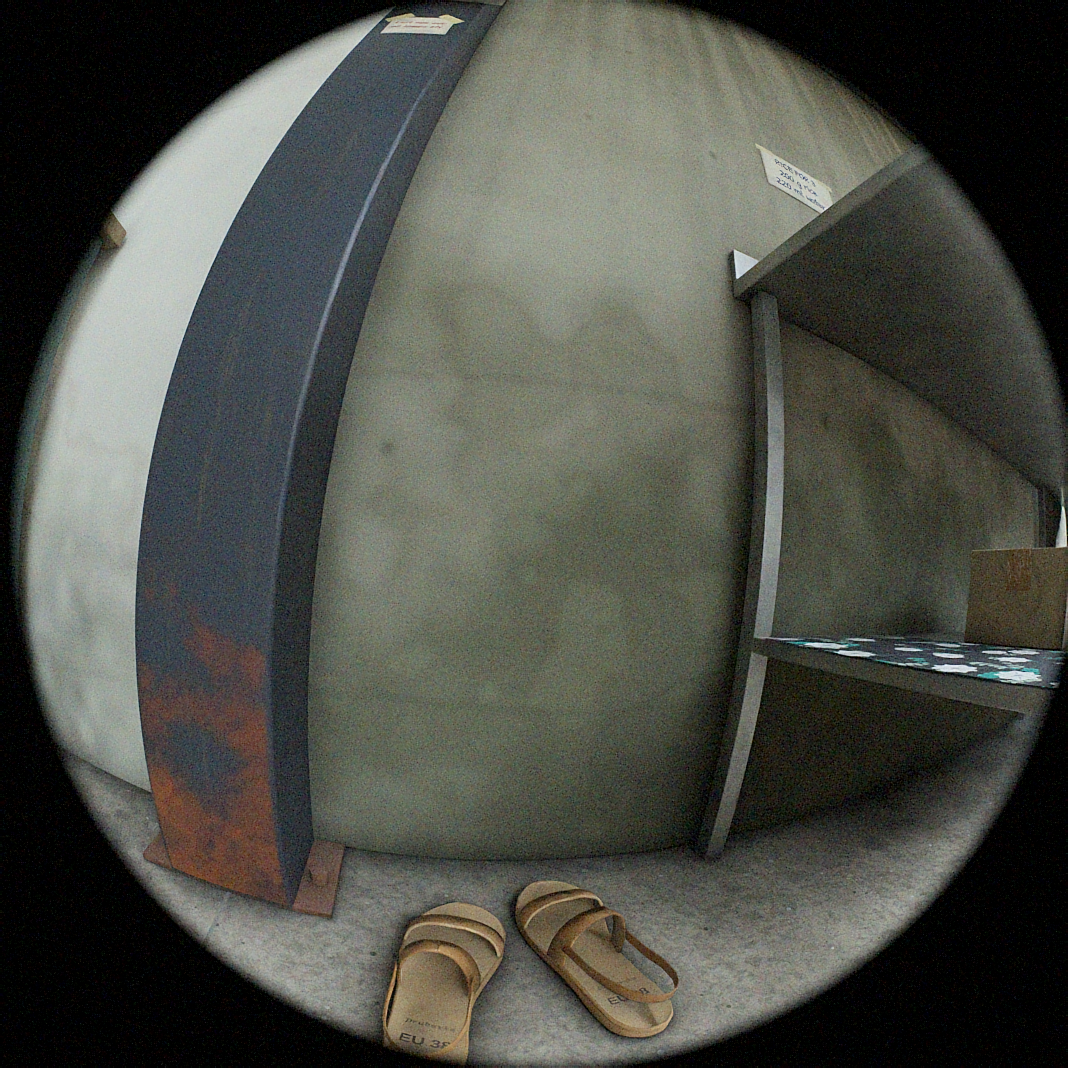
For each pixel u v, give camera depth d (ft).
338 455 1.620
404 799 1.600
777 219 2.224
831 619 2.112
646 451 1.898
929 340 1.796
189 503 1.047
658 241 1.988
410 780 1.612
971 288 1.247
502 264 1.799
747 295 2.002
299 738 1.380
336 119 1.168
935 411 2.508
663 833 1.843
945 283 1.320
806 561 2.079
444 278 1.740
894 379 2.379
